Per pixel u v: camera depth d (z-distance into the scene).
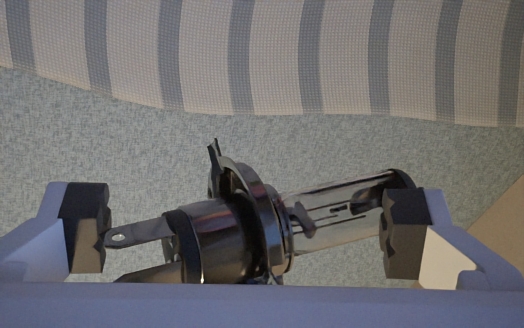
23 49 0.334
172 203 0.397
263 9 0.339
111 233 0.205
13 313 0.164
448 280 0.202
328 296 0.170
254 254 0.210
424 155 0.402
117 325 0.162
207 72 0.353
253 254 0.210
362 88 0.370
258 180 0.209
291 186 0.402
